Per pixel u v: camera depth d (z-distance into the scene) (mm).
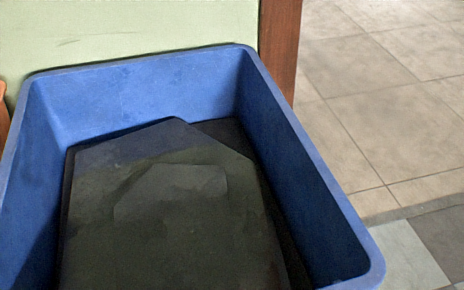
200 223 427
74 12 525
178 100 591
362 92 1653
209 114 621
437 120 1502
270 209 469
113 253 416
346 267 349
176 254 398
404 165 1321
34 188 437
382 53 1904
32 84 505
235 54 578
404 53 1903
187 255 397
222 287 371
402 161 1335
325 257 390
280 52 635
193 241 409
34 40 532
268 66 644
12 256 350
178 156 523
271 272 394
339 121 1505
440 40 2004
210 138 548
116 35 558
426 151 1373
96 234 434
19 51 535
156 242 409
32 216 414
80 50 557
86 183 491
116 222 428
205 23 585
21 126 437
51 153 524
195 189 464
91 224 444
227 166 507
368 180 1269
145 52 585
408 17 2218
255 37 621
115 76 543
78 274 398
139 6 544
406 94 1638
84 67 531
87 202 468
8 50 530
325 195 373
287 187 472
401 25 2140
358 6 2339
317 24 2154
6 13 503
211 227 423
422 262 1043
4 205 355
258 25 610
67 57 558
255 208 455
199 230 420
